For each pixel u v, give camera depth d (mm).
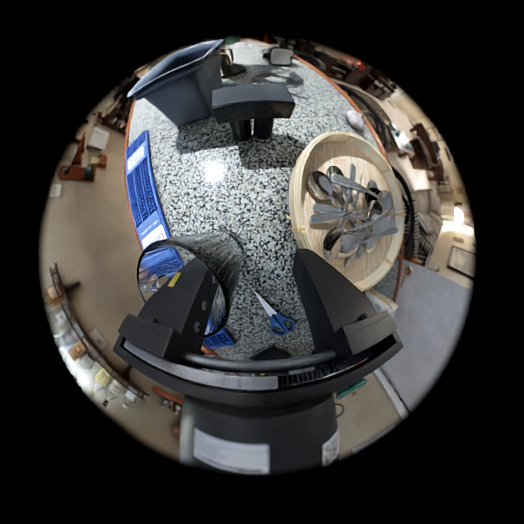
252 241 194
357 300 51
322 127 138
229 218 184
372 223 150
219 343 242
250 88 54
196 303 57
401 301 414
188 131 135
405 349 229
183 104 74
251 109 75
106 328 294
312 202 174
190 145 146
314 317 60
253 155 159
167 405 302
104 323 296
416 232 654
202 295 66
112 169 458
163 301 52
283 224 189
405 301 379
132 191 152
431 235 497
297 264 95
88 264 290
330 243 184
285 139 150
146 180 151
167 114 81
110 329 323
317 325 55
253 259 202
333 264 198
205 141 146
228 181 169
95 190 315
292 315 235
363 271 200
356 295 54
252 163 163
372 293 200
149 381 357
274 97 60
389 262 168
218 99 59
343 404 279
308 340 262
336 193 174
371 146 102
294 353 275
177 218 180
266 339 252
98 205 382
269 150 157
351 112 92
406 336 272
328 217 160
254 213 184
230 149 154
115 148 388
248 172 167
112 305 423
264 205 181
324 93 96
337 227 163
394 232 145
